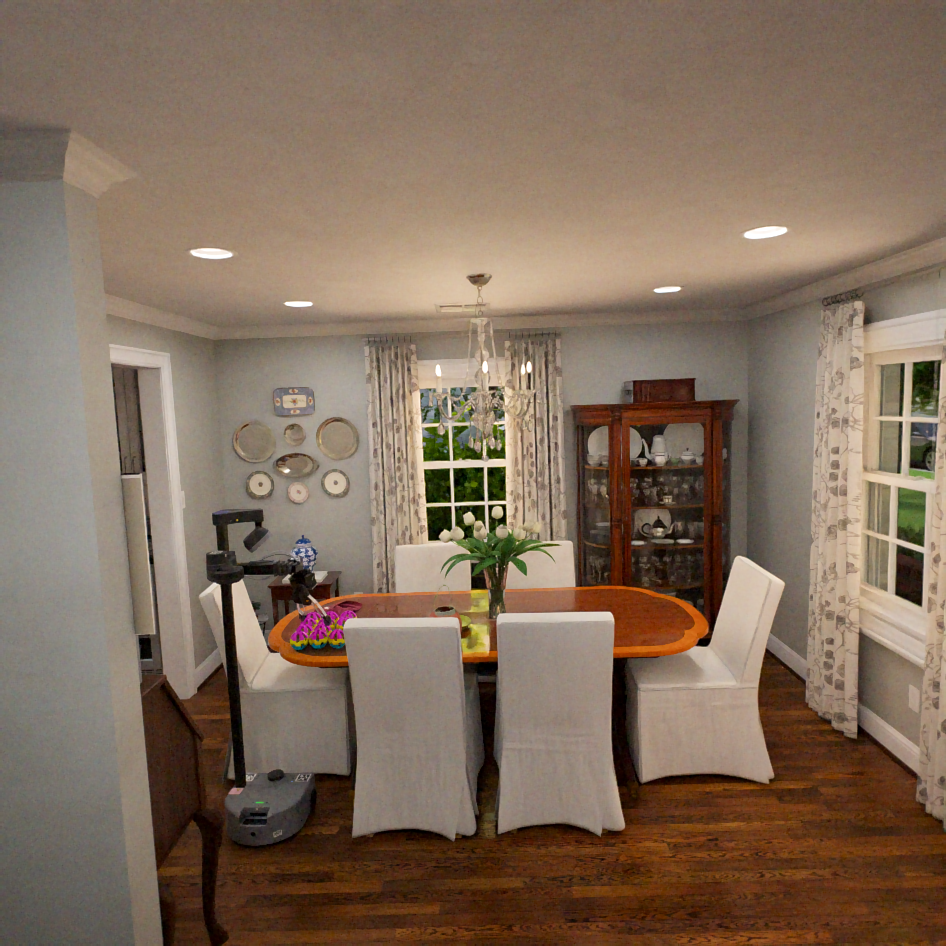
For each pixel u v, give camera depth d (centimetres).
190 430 435.5
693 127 149.5
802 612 411.5
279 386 483.2
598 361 479.9
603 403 483.0
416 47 111.9
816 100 137.8
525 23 105.9
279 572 272.1
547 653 260.2
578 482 480.6
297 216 207.5
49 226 147.8
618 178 182.4
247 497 491.8
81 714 159.5
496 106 135.3
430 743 272.2
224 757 344.4
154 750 188.0
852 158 173.2
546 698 267.6
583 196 197.5
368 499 491.4
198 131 142.2
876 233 257.9
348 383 482.7
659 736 305.4
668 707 304.0
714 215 223.6
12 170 145.2
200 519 446.4
